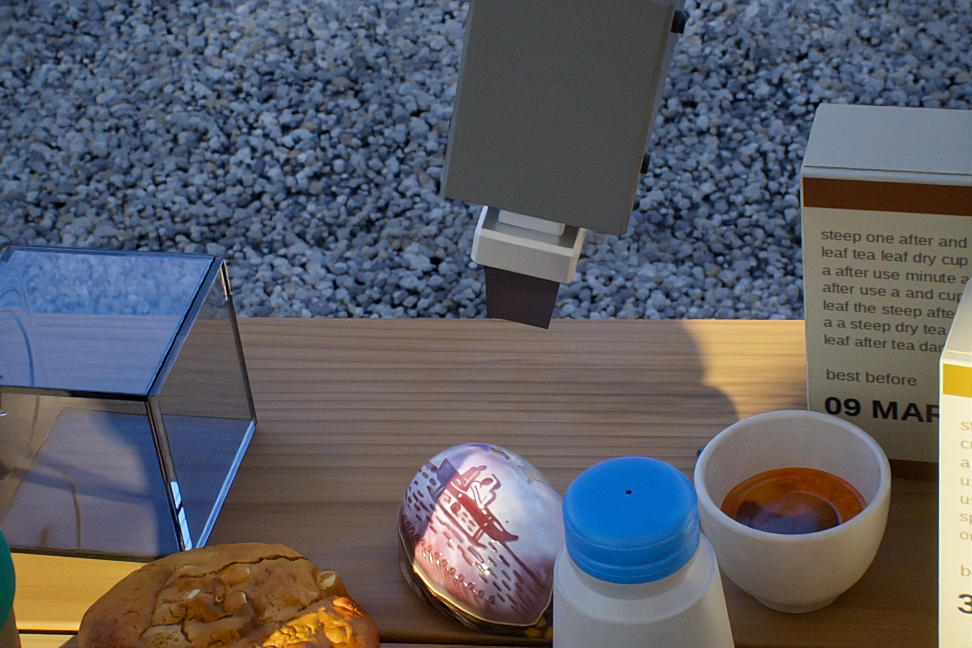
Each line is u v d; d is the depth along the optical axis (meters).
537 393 0.942
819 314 0.850
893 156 0.818
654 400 0.932
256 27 2.835
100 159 2.678
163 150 2.663
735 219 2.480
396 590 0.869
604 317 2.370
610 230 0.705
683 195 2.505
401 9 2.826
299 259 2.487
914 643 0.826
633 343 0.959
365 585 0.872
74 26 2.906
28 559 0.901
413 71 2.739
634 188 0.697
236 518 0.906
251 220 2.549
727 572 0.830
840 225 0.826
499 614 0.834
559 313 2.375
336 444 0.932
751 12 2.751
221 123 2.686
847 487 0.845
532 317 0.749
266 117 2.684
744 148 2.551
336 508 0.905
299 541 0.893
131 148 2.675
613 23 0.667
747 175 2.527
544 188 0.701
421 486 0.854
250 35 2.832
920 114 0.835
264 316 2.416
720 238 2.441
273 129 2.669
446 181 0.706
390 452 0.925
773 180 2.521
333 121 2.671
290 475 0.921
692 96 2.641
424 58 2.742
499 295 0.741
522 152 0.696
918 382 0.858
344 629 0.821
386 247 2.492
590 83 0.679
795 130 2.585
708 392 0.933
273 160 2.620
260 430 0.942
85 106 2.747
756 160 2.539
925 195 0.811
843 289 0.842
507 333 0.972
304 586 0.836
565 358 0.956
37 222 2.592
